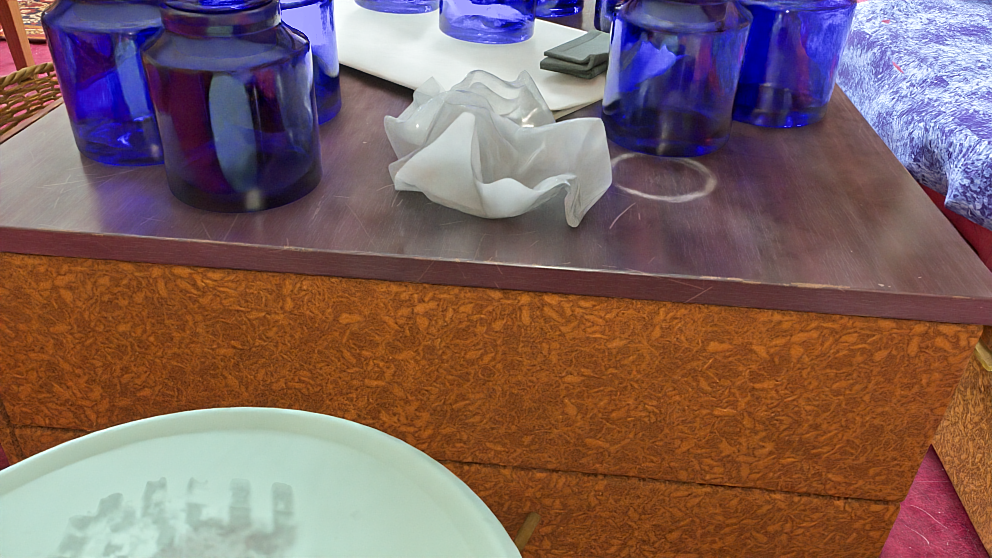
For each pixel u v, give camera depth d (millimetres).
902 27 1109
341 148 649
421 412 590
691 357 539
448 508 383
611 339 537
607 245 531
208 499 387
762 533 626
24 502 382
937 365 524
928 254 532
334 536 370
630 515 629
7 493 386
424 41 894
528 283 515
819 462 580
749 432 570
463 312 536
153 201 564
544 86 778
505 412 582
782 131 704
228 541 367
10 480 390
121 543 365
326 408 596
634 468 601
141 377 596
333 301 541
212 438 419
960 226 873
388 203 572
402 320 545
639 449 589
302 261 522
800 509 607
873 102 1064
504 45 891
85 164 610
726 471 593
